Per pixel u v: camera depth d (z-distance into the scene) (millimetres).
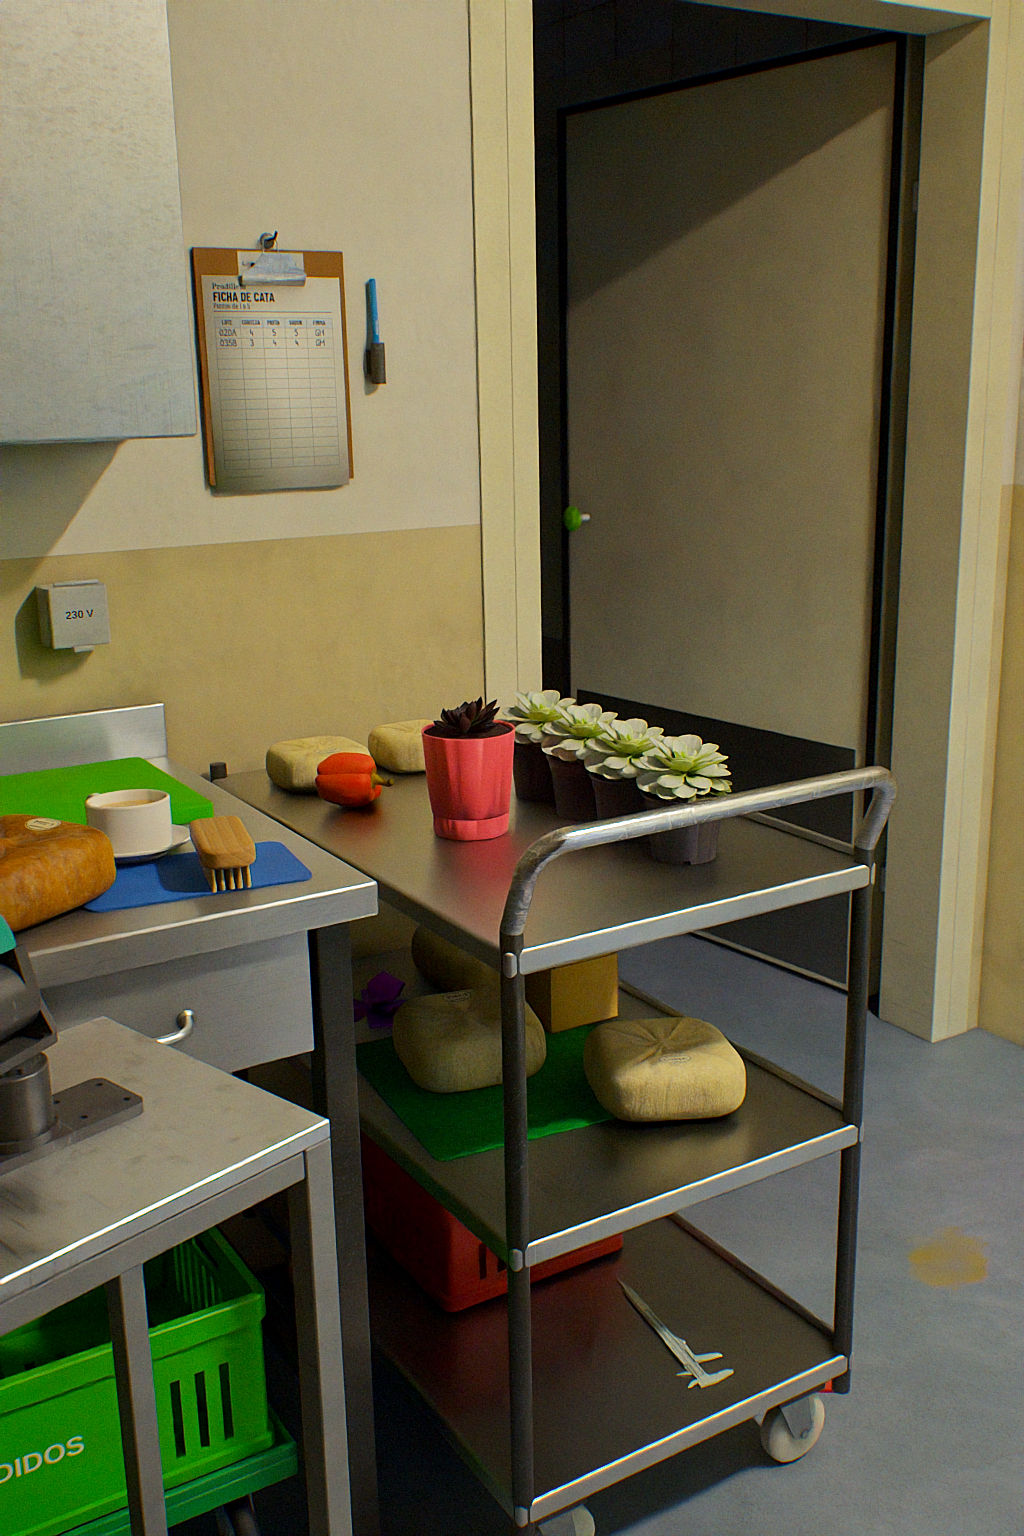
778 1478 1972
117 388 1764
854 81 3047
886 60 2980
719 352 3461
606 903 1636
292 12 2057
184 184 2028
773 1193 2662
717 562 3583
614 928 1567
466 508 2364
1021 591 3042
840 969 3500
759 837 1861
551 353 4650
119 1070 1284
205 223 2054
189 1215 1098
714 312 3451
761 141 3259
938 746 3099
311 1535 1288
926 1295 2358
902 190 3006
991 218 2826
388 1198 2143
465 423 2332
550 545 4820
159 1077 1269
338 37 2098
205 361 2085
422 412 2289
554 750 1934
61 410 1735
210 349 2084
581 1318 2007
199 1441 1756
